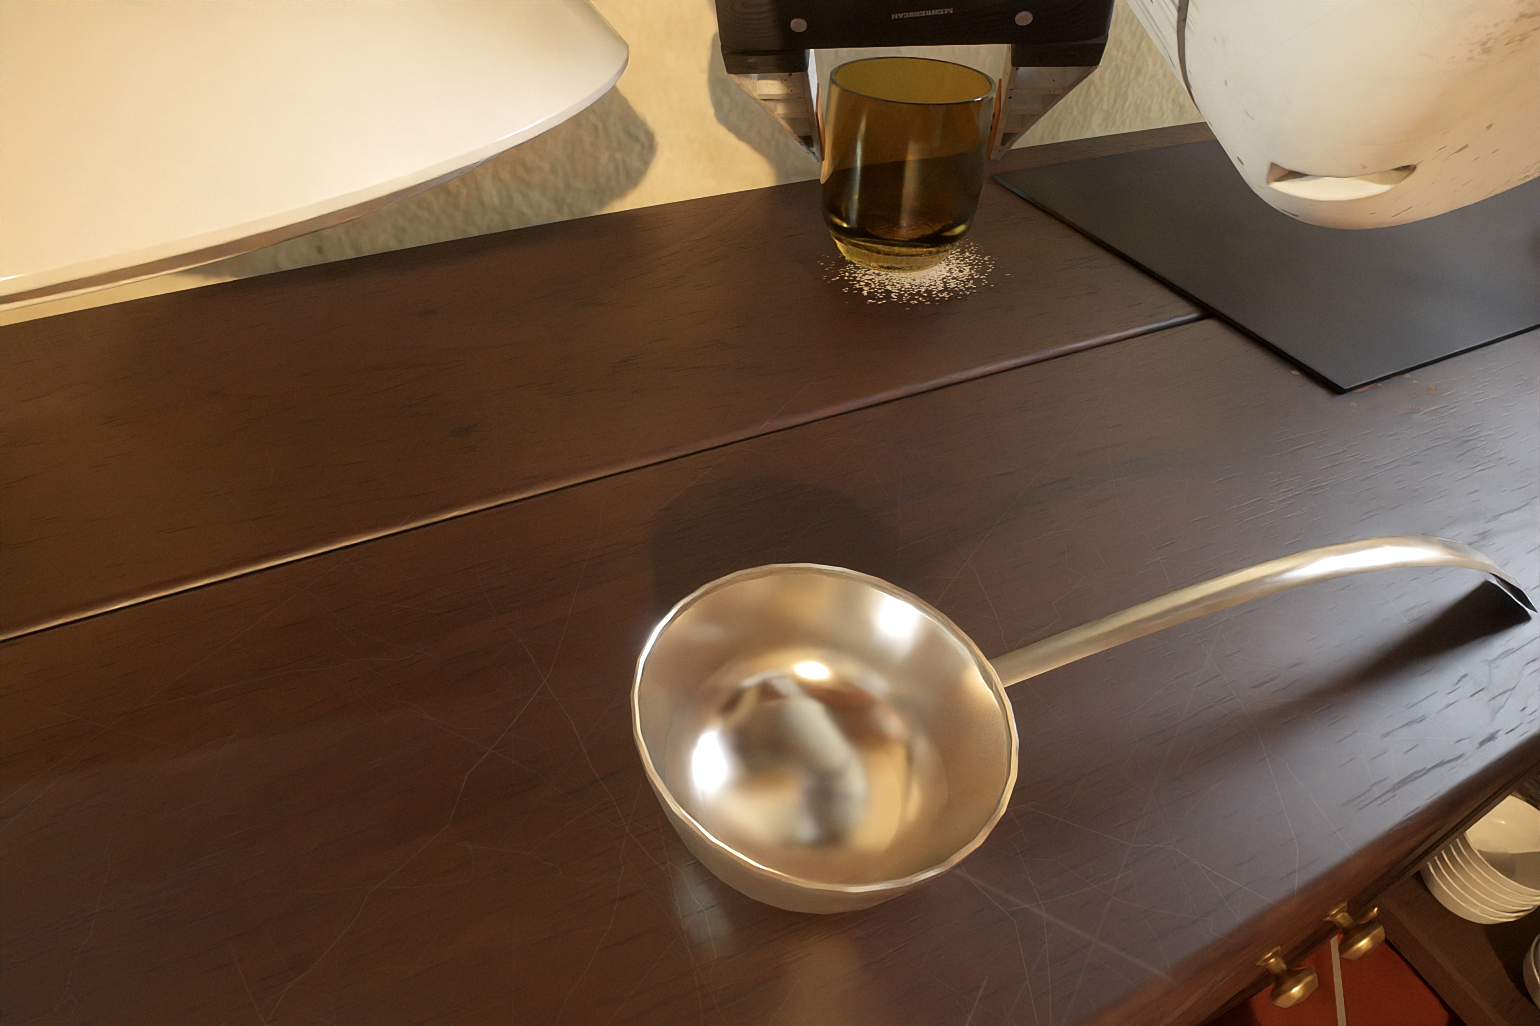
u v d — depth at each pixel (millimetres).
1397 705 230
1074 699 231
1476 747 220
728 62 314
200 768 211
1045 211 478
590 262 421
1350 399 343
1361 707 230
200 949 178
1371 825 204
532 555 269
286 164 148
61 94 131
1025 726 225
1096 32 277
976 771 187
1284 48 69
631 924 185
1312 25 65
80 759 211
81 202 133
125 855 193
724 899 190
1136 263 428
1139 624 194
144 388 336
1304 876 194
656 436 316
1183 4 81
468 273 411
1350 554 207
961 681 200
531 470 301
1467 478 306
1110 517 287
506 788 209
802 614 216
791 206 476
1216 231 457
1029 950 182
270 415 323
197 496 288
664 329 374
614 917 186
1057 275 419
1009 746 179
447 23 172
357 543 276
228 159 143
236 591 256
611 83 211
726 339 368
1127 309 395
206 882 189
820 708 220
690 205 475
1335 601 259
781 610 215
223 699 226
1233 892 192
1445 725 226
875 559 270
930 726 207
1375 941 537
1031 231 458
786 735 215
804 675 222
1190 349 370
